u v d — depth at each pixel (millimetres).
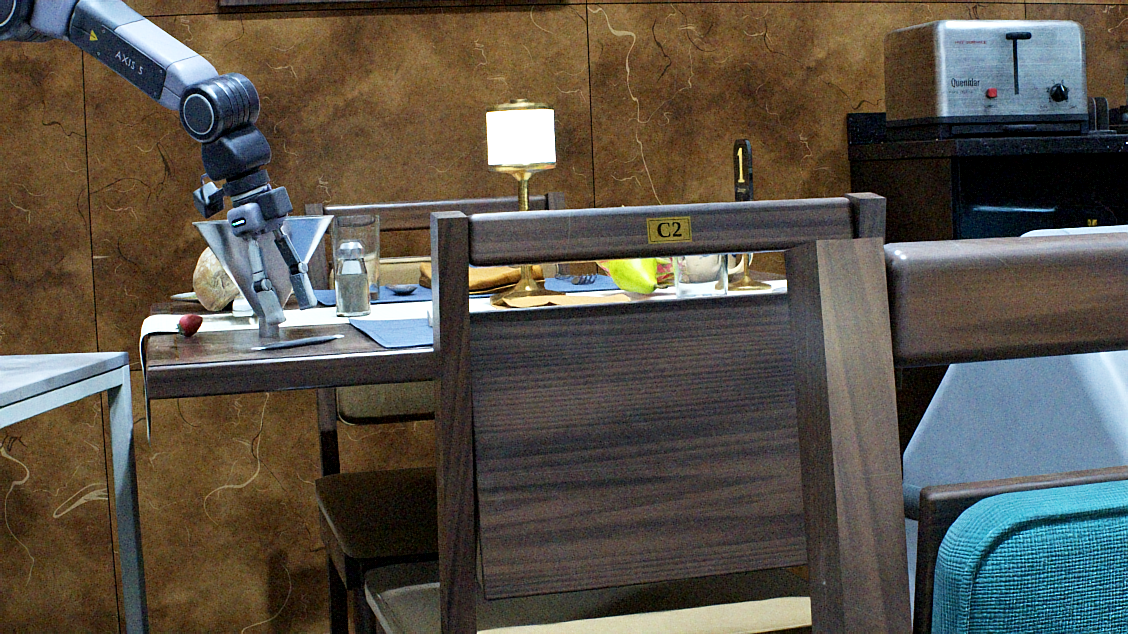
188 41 2853
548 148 2022
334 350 1589
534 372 1475
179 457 2901
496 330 1468
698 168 3103
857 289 600
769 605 1653
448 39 2968
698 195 3107
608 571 1480
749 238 1480
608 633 1587
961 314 613
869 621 593
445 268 1408
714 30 3092
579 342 1487
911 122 2945
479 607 1689
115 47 1619
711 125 3104
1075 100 2885
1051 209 2824
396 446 2997
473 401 1459
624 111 3060
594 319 1492
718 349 1521
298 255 1734
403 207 2603
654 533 1493
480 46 2984
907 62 2946
